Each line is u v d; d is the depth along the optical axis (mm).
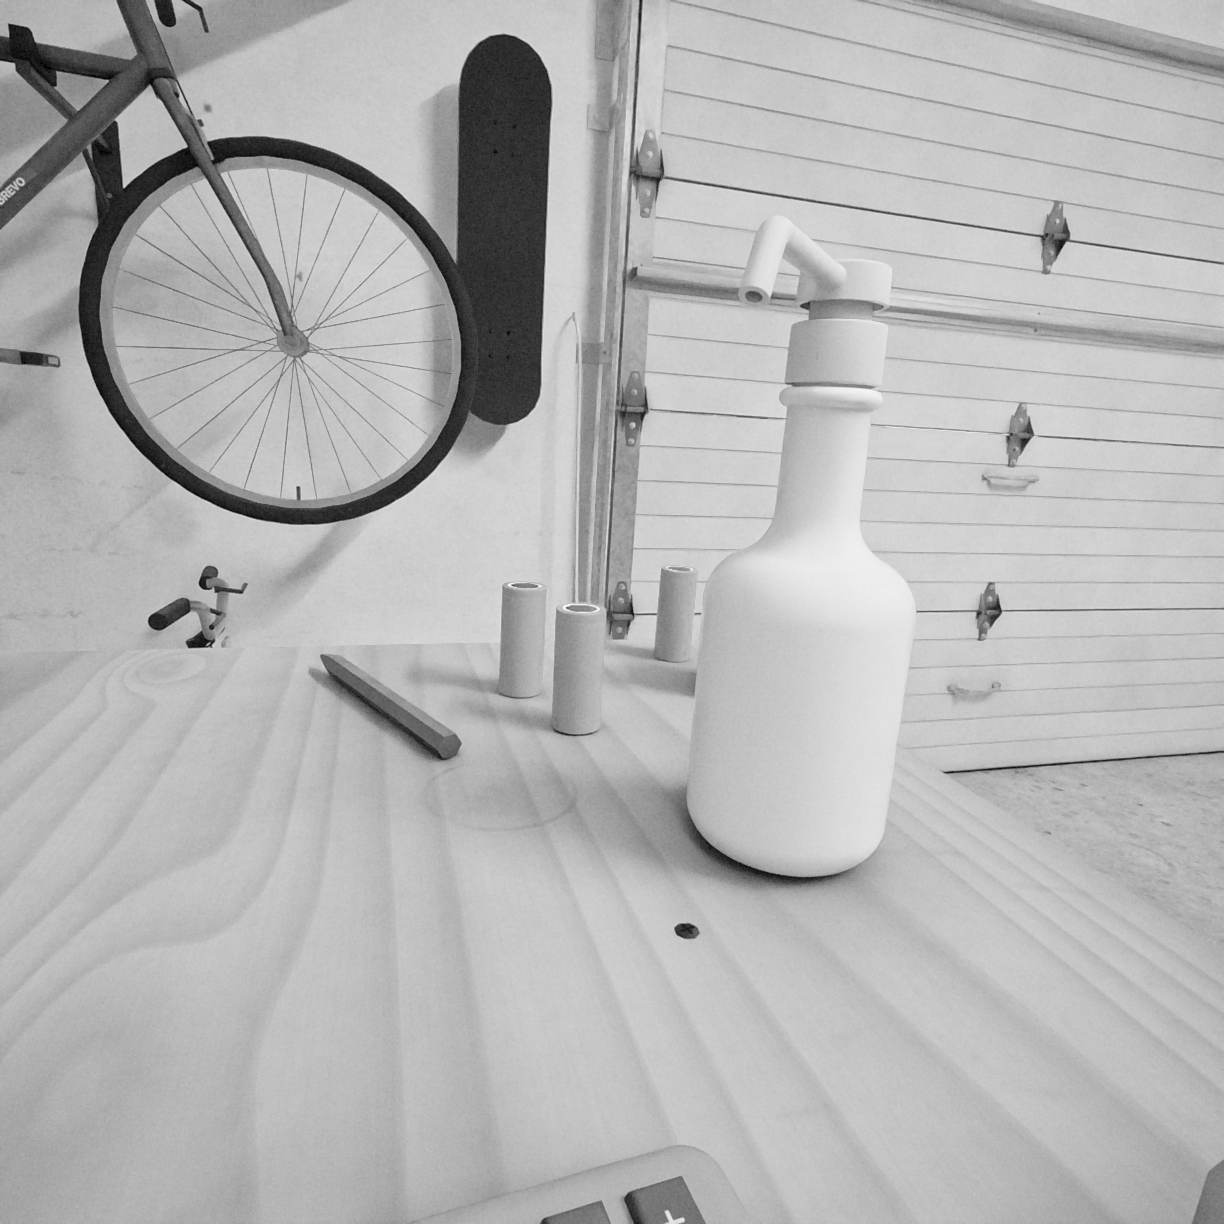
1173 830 2207
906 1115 187
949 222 2049
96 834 285
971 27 1944
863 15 1860
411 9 1651
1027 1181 172
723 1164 171
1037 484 2317
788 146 1880
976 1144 180
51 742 359
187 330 1669
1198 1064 209
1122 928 267
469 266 1708
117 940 230
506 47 1598
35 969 217
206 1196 158
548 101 1663
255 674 466
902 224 2009
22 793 312
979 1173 173
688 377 1943
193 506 1749
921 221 2021
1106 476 2382
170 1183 160
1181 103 2157
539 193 1712
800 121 1875
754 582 263
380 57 1655
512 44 1598
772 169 1882
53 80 1283
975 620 2369
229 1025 201
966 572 2318
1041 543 2372
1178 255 2270
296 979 219
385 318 1771
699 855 295
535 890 266
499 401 1771
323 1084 185
